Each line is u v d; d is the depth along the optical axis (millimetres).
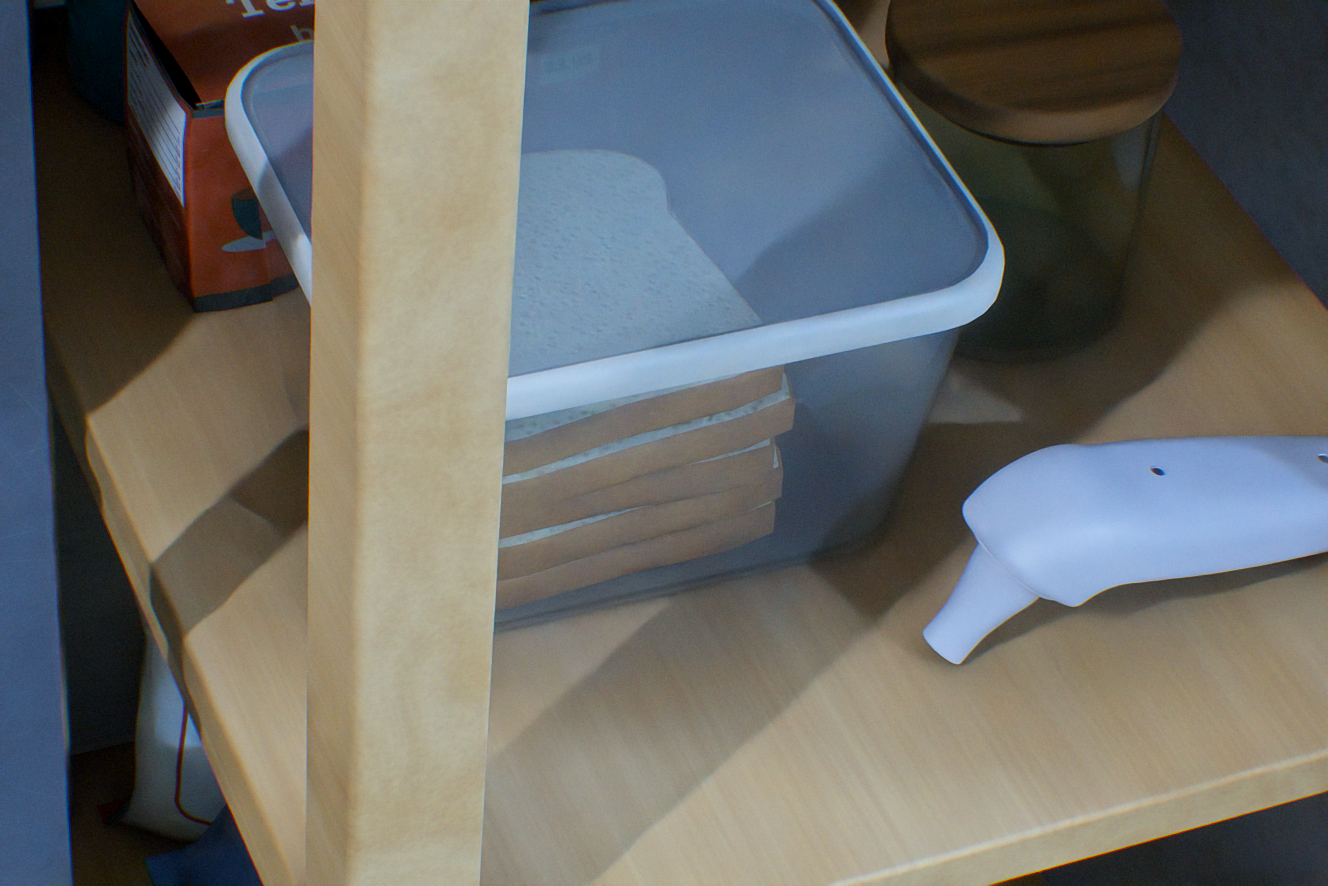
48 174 1192
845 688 1048
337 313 810
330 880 931
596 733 1029
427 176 775
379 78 753
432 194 779
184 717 1417
